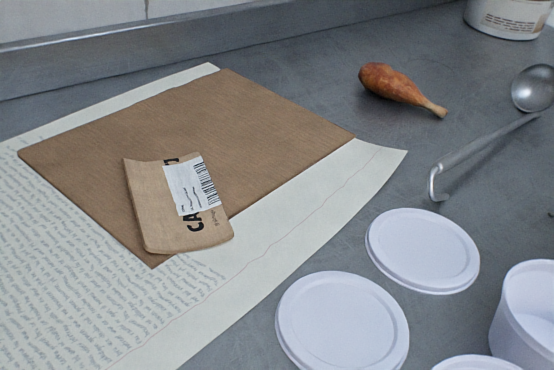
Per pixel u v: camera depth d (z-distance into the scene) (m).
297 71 0.734
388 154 0.579
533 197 0.562
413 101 0.674
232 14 0.727
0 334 0.365
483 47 0.875
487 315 0.429
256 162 0.551
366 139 0.616
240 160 0.550
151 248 0.427
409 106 0.690
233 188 0.514
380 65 0.685
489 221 0.523
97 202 0.478
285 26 0.800
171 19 0.678
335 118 0.646
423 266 0.458
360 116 0.656
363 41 0.841
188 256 0.443
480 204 0.543
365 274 0.450
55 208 0.471
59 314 0.386
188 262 0.438
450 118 0.677
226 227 0.457
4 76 0.582
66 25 0.621
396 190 0.546
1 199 0.473
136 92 0.640
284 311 0.401
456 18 0.971
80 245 0.440
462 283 0.444
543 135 0.668
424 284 0.438
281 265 0.447
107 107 0.607
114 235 0.448
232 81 0.682
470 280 0.451
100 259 0.431
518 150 0.633
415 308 0.427
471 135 0.649
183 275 0.427
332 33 0.853
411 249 0.473
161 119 0.595
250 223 0.483
